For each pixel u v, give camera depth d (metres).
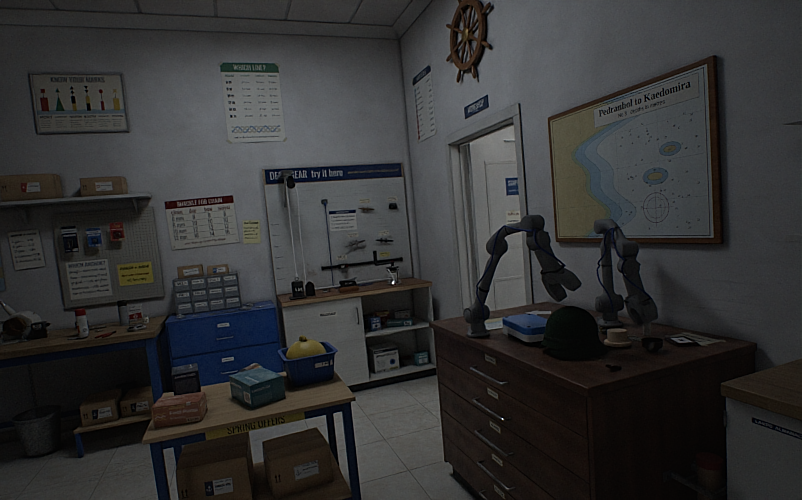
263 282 4.204
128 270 3.808
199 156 3.969
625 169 2.119
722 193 1.728
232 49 4.010
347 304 3.970
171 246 3.932
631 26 2.017
